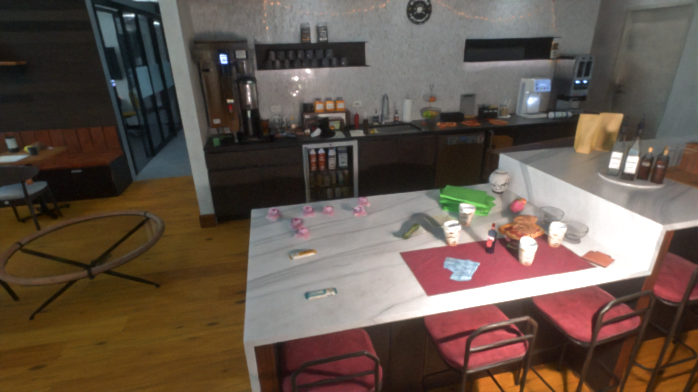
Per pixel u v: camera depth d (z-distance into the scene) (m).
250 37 3.956
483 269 1.614
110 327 2.540
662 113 5.098
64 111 4.833
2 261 2.570
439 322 1.617
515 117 4.717
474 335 1.346
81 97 4.818
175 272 3.146
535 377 2.083
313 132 3.930
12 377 2.168
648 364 2.147
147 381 2.119
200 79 3.913
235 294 2.847
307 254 1.743
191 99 3.435
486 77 4.727
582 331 1.560
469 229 1.962
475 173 4.460
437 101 4.700
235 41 3.502
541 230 1.915
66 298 2.850
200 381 2.111
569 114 4.549
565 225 1.755
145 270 3.185
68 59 4.634
